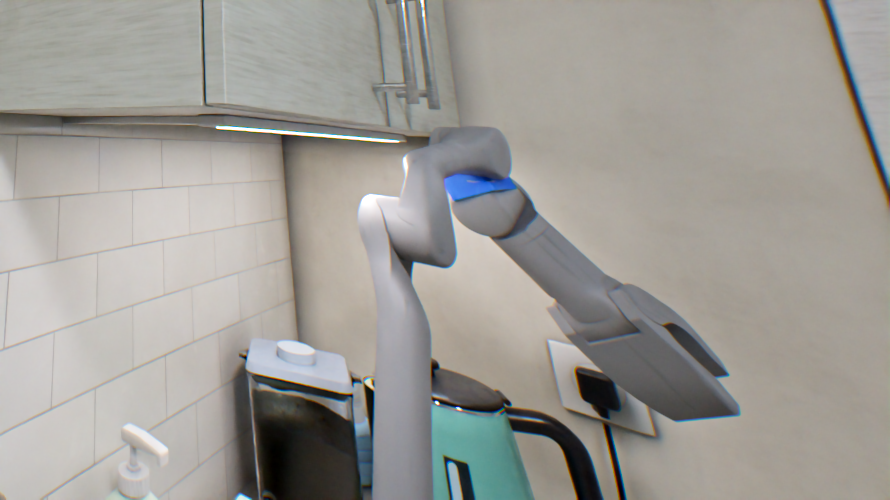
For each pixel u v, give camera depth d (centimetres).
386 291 58.7
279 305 105.8
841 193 73.8
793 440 73.5
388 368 55.5
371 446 92.7
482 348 91.9
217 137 98.2
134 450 61.2
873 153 73.0
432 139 77.4
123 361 72.7
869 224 72.4
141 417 73.8
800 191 75.6
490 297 92.1
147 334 76.9
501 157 72.9
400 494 51.0
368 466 91.6
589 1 90.4
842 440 71.6
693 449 77.9
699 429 77.8
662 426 79.6
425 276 98.0
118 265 74.4
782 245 75.8
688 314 79.4
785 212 76.0
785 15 78.6
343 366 84.0
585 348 70.5
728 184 79.0
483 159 71.7
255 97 43.5
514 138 93.2
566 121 89.6
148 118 61.0
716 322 78.0
